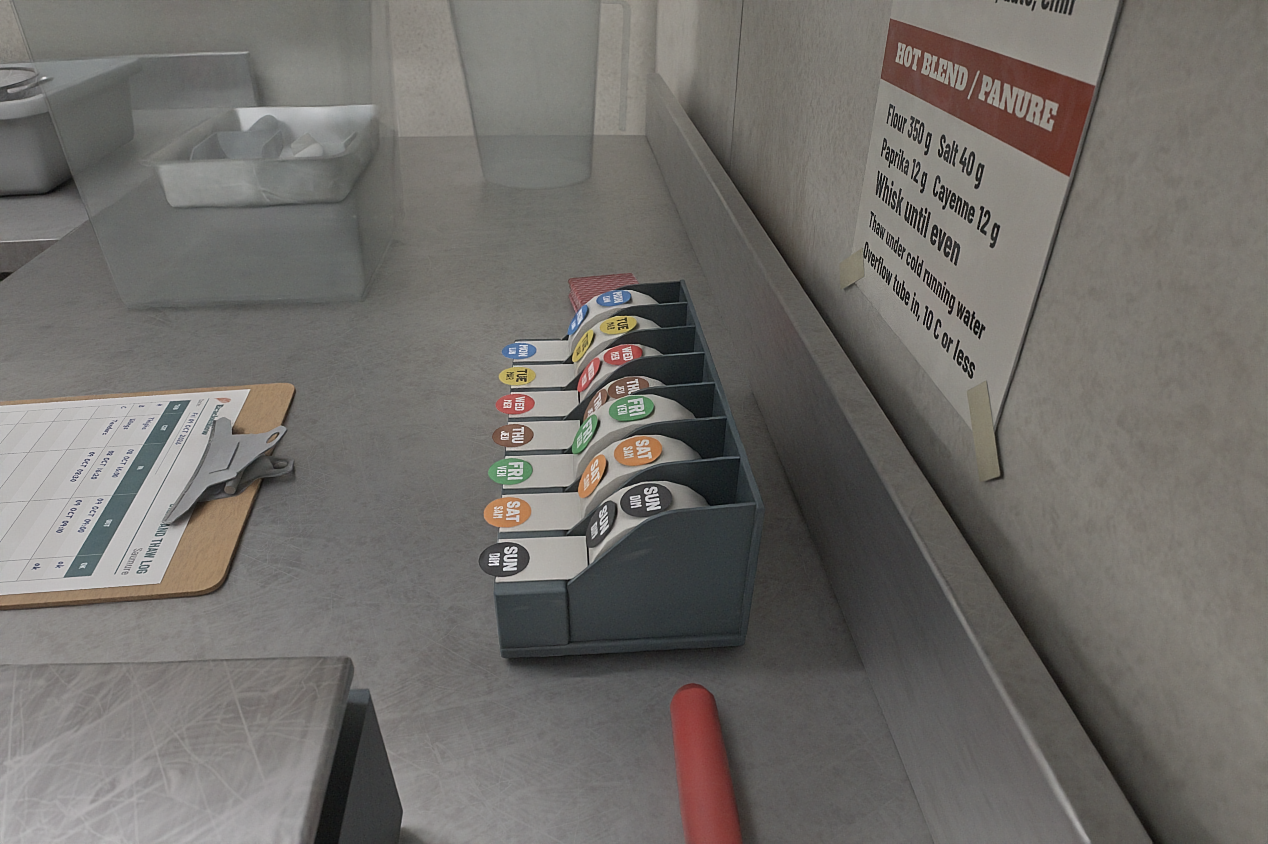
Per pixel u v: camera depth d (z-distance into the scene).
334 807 0.237
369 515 0.488
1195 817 0.240
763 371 0.584
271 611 0.419
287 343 0.676
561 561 0.385
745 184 0.841
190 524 0.470
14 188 1.013
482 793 0.335
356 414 0.584
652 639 0.396
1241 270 0.220
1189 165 0.238
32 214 0.962
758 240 0.626
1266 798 0.213
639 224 0.948
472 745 0.355
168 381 0.619
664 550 0.366
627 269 0.829
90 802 0.211
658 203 1.018
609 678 0.389
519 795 0.335
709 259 0.784
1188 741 0.244
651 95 1.223
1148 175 0.256
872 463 0.379
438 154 1.204
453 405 0.598
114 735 0.230
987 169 0.355
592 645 0.393
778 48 0.694
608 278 0.752
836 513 0.432
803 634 0.415
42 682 0.245
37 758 0.222
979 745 0.280
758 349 0.597
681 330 0.506
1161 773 0.256
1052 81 0.302
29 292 0.761
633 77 1.589
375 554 0.459
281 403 0.587
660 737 0.361
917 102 0.422
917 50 0.419
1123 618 0.276
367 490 0.509
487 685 0.383
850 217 0.537
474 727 0.363
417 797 0.332
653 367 0.478
